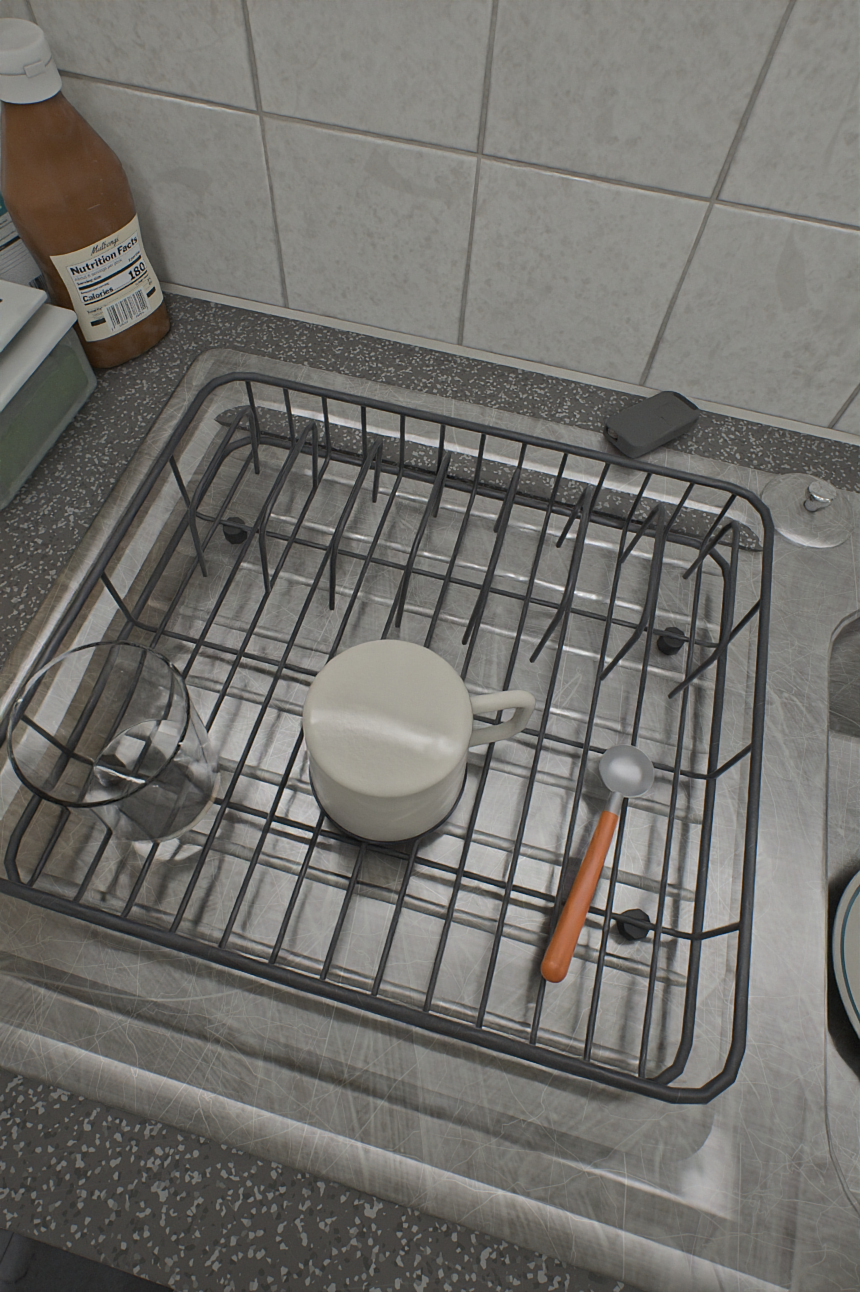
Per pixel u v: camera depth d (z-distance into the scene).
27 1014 0.355
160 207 0.560
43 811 0.409
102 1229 0.319
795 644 0.473
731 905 0.399
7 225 0.518
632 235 0.483
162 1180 0.328
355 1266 0.316
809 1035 0.364
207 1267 0.314
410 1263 0.317
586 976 0.379
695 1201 0.330
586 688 0.460
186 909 0.387
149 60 0.470
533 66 0.416
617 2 0.383
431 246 0.528
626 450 0.534
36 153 0.439
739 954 0.314
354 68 0.442
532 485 0.532
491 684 0.458
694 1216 0.327
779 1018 0.367
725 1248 0.323
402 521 0.516
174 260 0.599
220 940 0.378
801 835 0.413
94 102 0.504
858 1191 0.472
